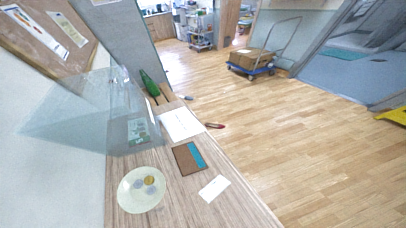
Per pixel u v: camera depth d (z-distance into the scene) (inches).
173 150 12.59
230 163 11.18
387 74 65.95
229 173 10.60
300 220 31.82
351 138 44.76
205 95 74.59
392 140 42.41
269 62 74.72
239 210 8.79
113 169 12.31
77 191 8.89
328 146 43.88
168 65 114.42
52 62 12.97
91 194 9.77
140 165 12.22
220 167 11.05
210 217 8.74
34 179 7.03
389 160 38.43
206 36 119.63
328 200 33.80
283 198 35.40
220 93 73.98
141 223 9.02
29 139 7.82
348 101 56.78
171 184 10.61
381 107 48.35
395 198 32.31
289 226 31.33
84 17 35.23
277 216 32.93
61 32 18.30
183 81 89.97
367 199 32.90
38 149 7.99
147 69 55.10
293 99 62.37
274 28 68.56
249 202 9.03
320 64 81.38
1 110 7.28
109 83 8.38
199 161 11.44
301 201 34.41
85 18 35.46
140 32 42.50
